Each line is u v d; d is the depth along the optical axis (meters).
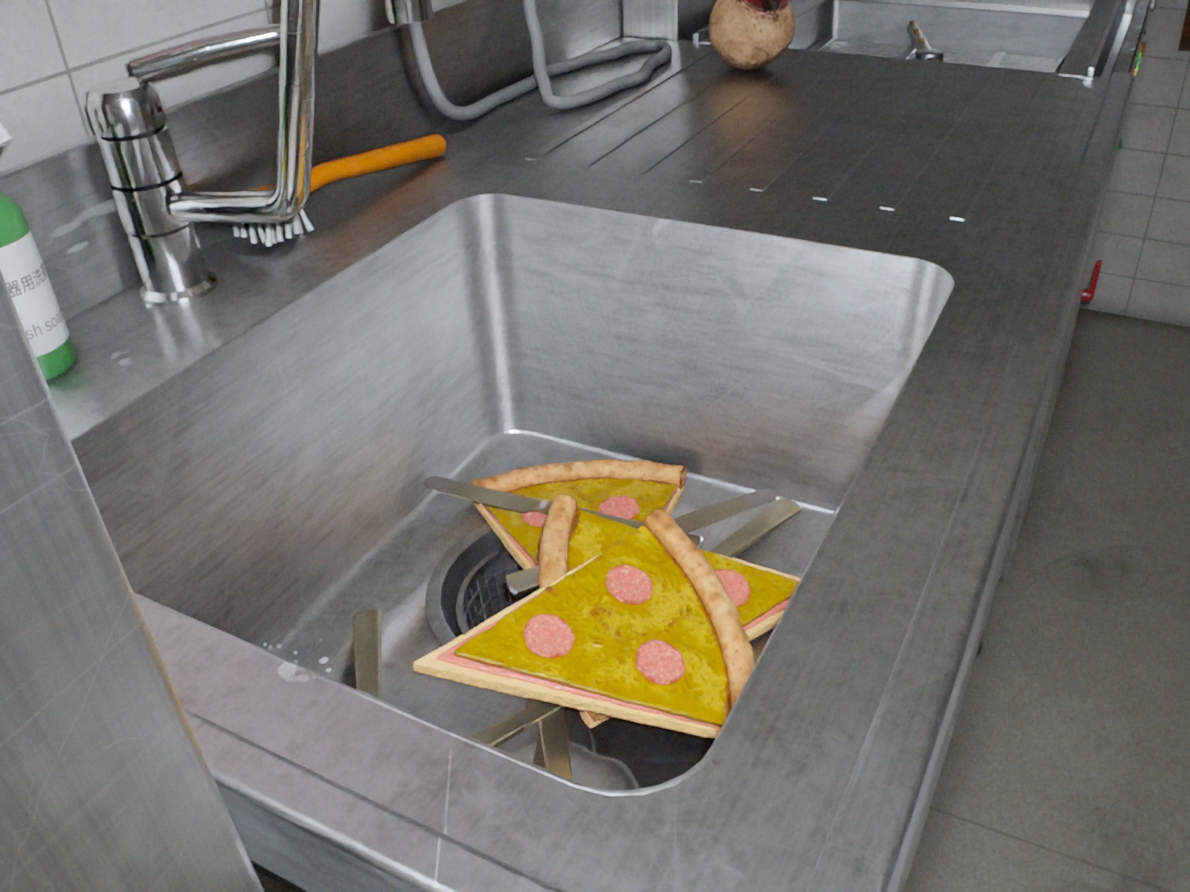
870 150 0.907
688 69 1.164
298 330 0.718
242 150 0.803
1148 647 1.520
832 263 0.749
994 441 0.512
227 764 0.367
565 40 1.197
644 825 0.350
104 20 0.703
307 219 0.799
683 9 1.280
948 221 0.769
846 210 0.795
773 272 0.775
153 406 0.618
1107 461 1.912
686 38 1.308
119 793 0.229
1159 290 2.312
